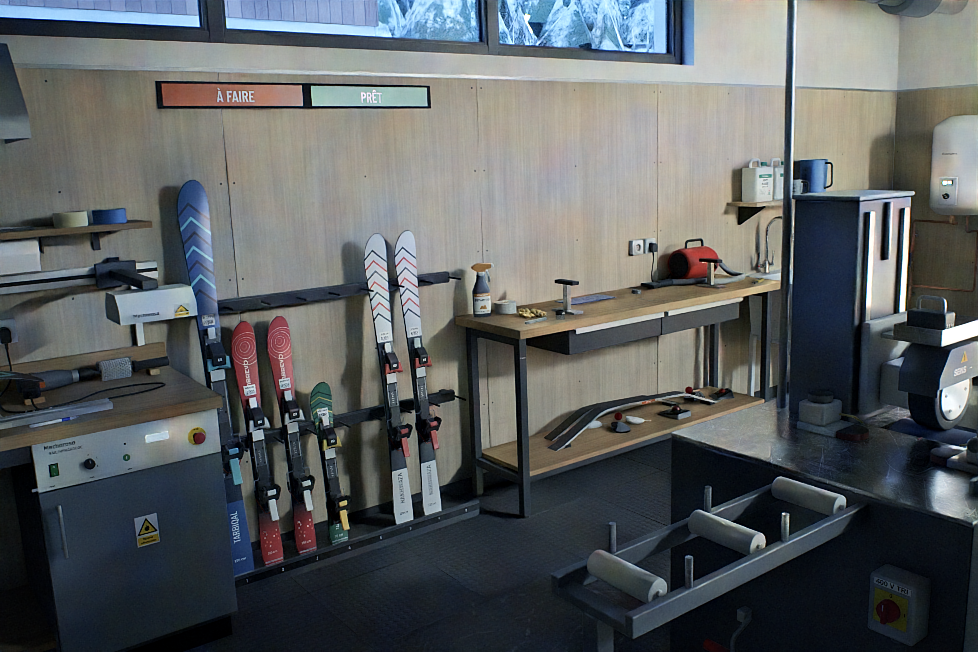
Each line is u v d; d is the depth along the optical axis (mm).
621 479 4436
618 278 4760
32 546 2866
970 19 5723
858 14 5792
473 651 2936
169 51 3203
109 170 3134
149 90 3179
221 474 2918
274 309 3588
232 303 3380
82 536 2672
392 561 3620
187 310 2794
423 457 3908
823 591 1977
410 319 3845
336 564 3610
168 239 3293
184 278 3349
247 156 3434
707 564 2253
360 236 3781
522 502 3978
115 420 2666
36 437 2536
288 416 3531
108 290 3187
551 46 4387
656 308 4240
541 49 4342
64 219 2906
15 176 2955
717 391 5075
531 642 2978
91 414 2689
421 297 4011
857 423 2305
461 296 4146
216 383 3324
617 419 4541
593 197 4570
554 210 4421
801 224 2308
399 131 3827
